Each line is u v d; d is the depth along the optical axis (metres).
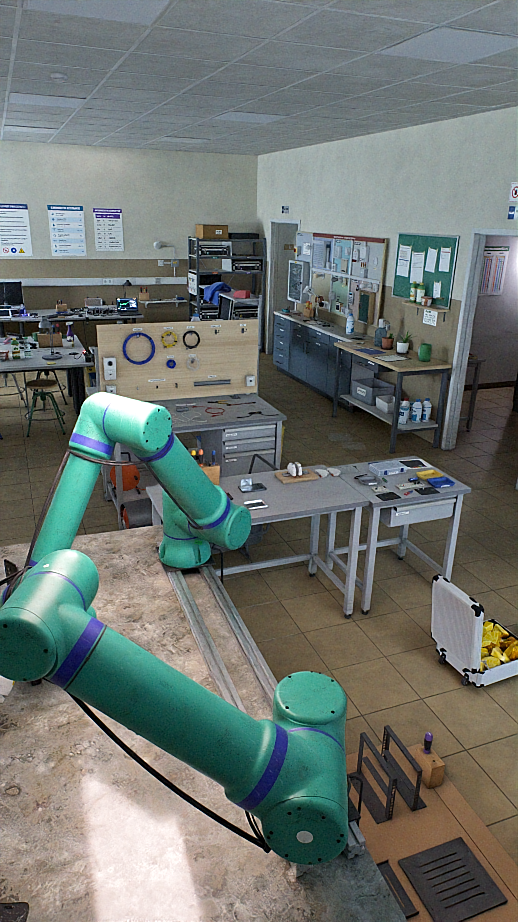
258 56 3.615
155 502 3.321
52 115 6.197
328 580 4.061
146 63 3.862
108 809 1.466
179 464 1.919
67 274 9.573
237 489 3.500
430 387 6.479
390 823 2.455
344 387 7.444
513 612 3.783
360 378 7.348
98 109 5.711
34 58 3.823
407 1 2.636
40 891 1.291
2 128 7.372
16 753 1.610
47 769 1.566
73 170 9.127
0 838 1.396
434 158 6.045
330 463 5.962
